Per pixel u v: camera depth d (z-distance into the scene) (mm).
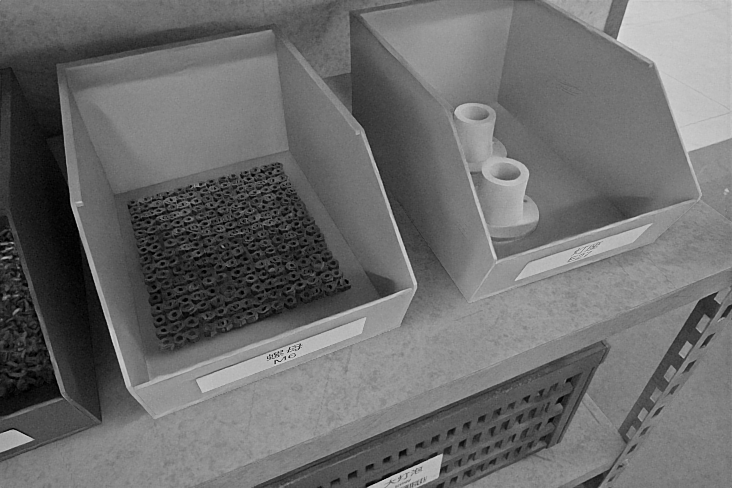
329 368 430
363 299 475
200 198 557
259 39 543
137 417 402
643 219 456
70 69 481
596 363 647
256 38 541
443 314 467
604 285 488
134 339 409
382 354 439
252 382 422
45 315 344
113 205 552
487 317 464
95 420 390
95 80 503
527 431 726
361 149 411
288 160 624
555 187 582
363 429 412
